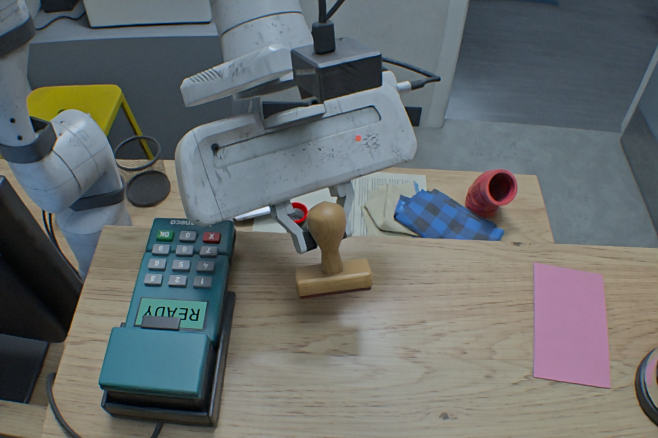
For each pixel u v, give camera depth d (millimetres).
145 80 1519
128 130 1679
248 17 399
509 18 2766
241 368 476
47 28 1458
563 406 447
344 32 1899
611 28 2763
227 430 442
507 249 551
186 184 404
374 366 476
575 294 515
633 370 464
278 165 428
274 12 400
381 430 441
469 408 450
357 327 499
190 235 512
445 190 988
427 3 1779
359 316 506
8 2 449
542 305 508
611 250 548
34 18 1502
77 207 646
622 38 2704
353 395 460
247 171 421
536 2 2890
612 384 457
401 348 486
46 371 776
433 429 440
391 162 459
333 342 491
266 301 517
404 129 460
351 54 313
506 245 554
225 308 499
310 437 438
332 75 309
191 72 1492
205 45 1419
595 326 493
